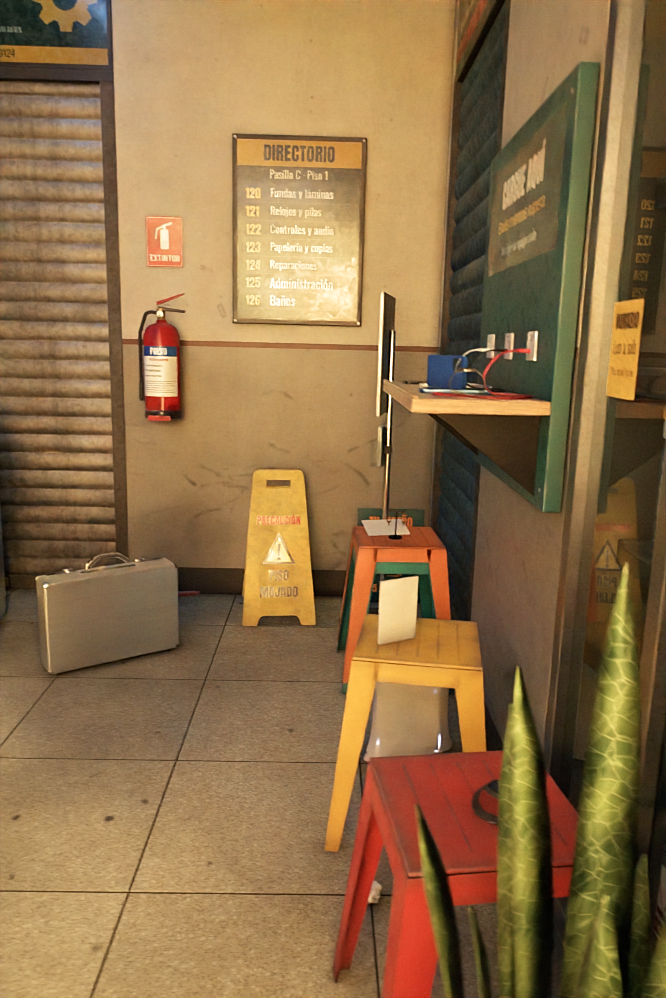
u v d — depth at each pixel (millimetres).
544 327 1493
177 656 2697
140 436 3227
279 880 1580
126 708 2304
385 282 3113
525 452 1523
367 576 2395
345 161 3001
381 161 3018
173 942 1410
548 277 1474
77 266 3102
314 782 1939
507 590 1901
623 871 612
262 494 3037
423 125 2994
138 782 1919
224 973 1343
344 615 2752
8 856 1632
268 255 3069
